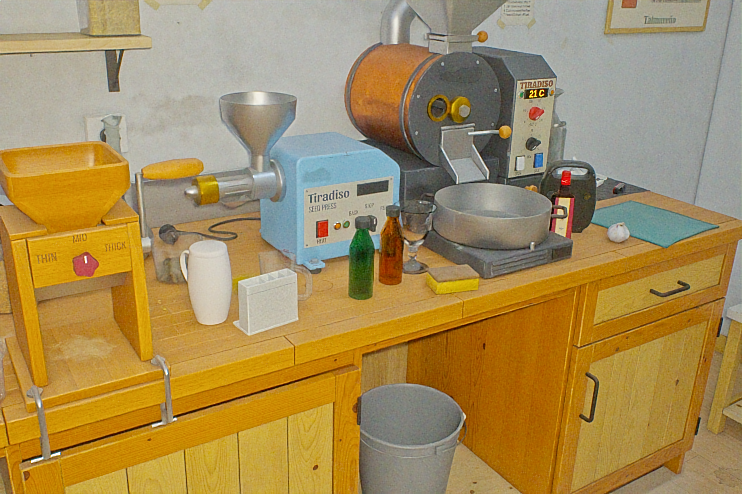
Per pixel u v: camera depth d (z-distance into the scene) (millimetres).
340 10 1861
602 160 2599
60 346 1181
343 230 1572
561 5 2261
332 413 1381
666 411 2066
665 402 2047
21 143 1557
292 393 1306
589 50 2389
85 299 1386
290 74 1843
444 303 1417
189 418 1211
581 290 1690
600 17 2368
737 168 2808
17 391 1088
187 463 1238
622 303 1779
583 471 1928
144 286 1107
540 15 2228
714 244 1864
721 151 2852
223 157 1817
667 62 2621
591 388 1824
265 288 1266
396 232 1653
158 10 1622
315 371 1344
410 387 1983
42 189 984
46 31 1515
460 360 2119
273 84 1827
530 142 1821
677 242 1778
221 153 1811
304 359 1264
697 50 2692
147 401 1124
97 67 1591
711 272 1958
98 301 1380
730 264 1987
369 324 1325
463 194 1780
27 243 1000
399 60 1737
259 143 1467
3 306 1312
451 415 1919
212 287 1267
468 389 2109
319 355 1279
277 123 1432
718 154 2865
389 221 1632
